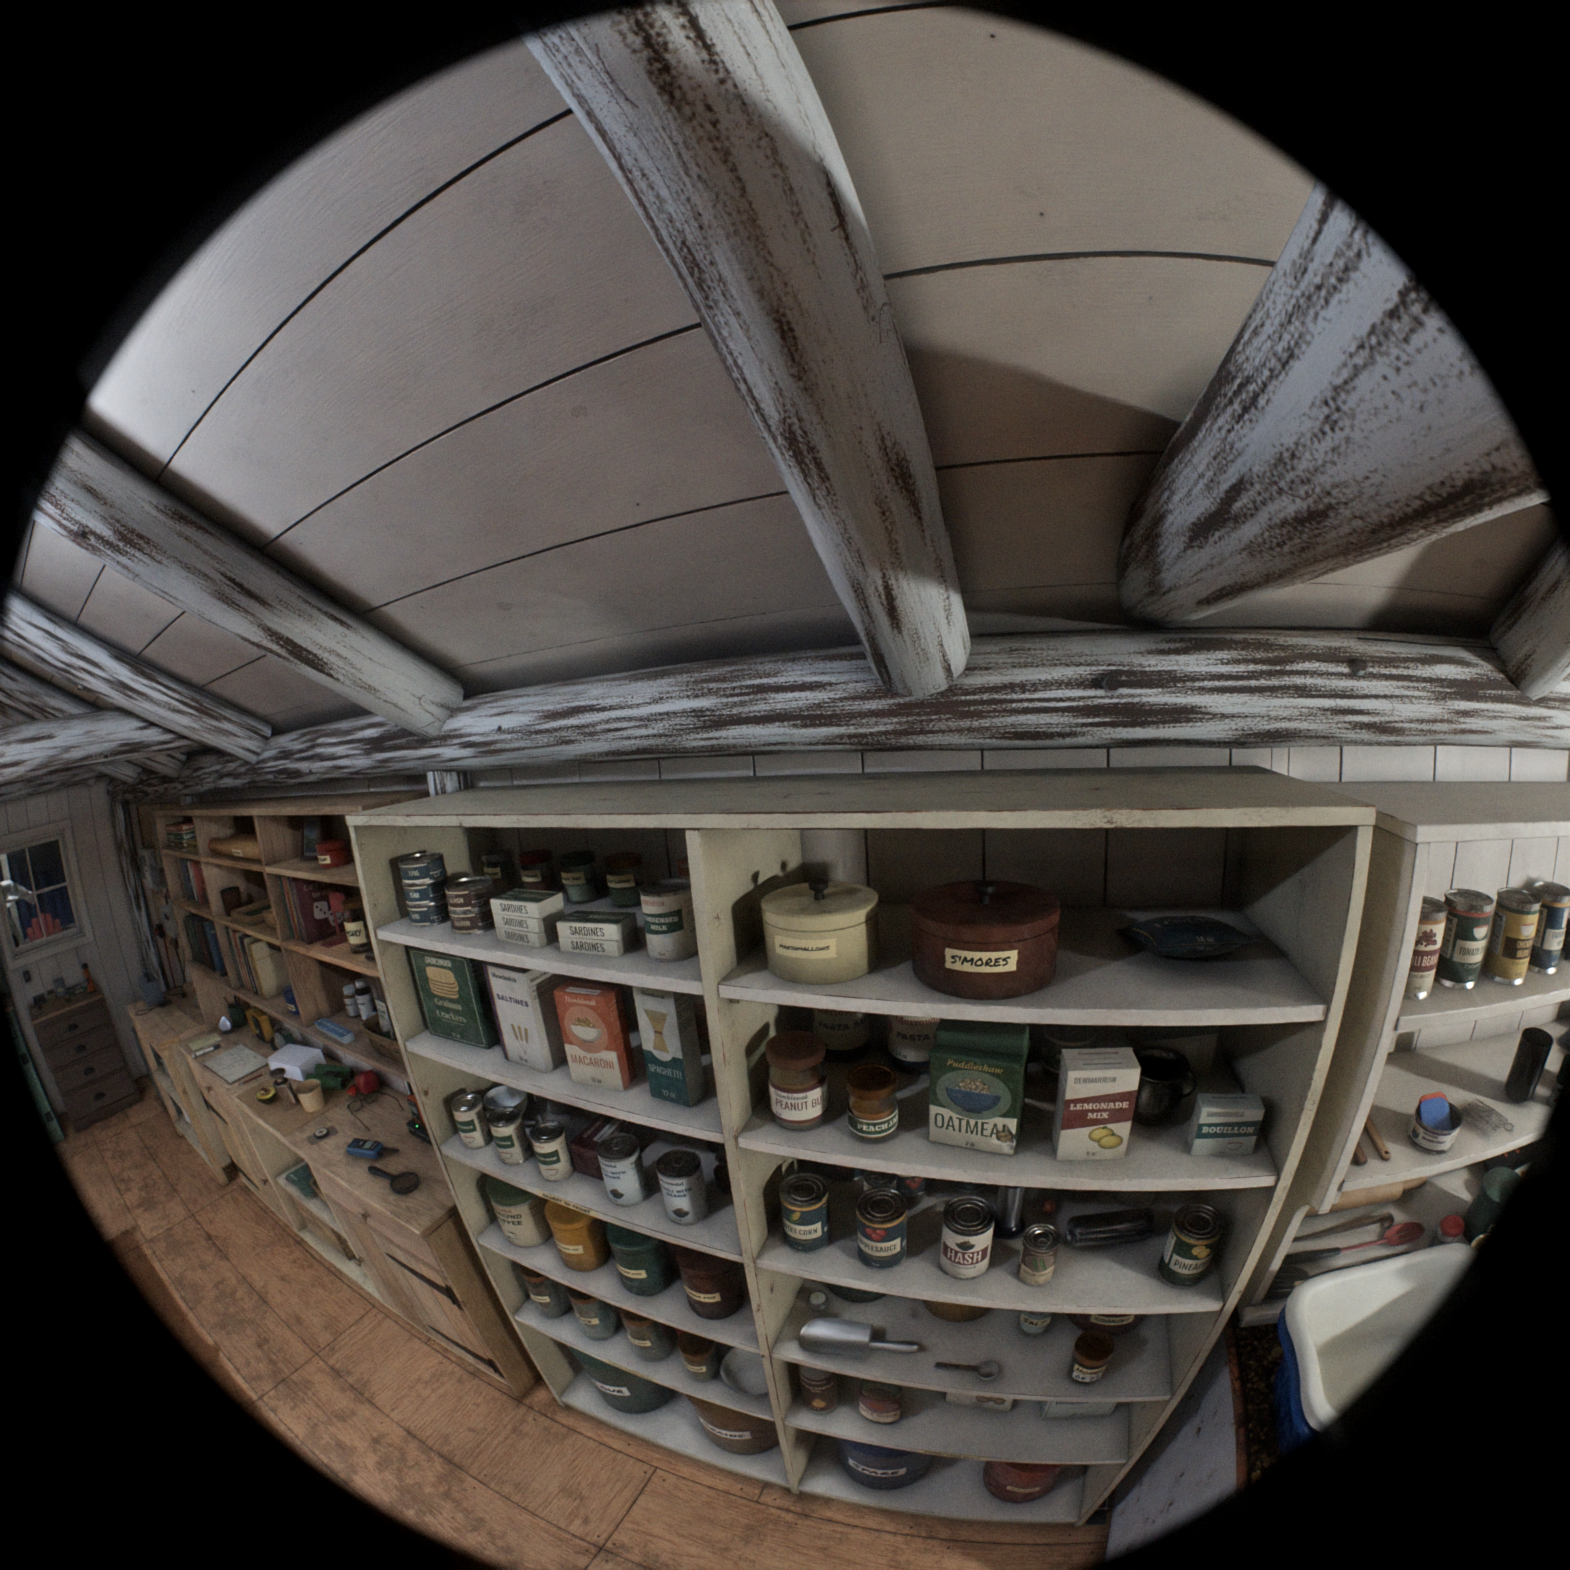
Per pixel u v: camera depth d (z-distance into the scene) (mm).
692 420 566
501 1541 726
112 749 1206
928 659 736
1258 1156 588
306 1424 888
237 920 1568
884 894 1030
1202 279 327
